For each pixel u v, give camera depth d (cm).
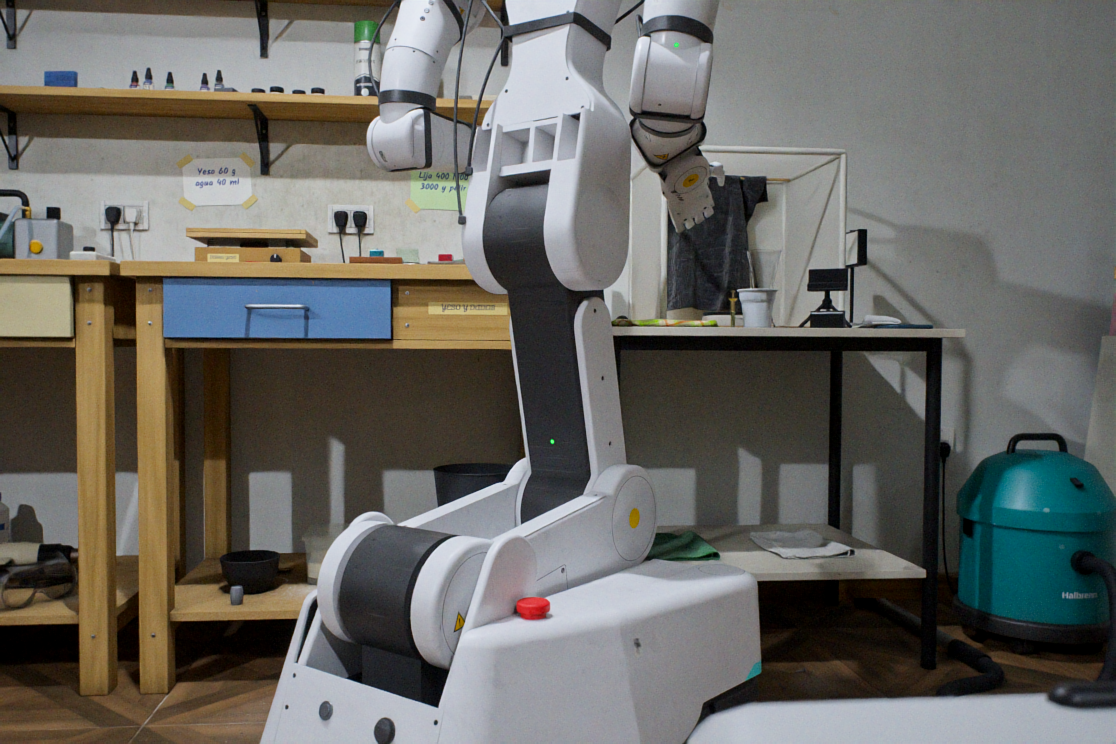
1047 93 260.0
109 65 235.7
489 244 131.2
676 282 240.8
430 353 246.0
